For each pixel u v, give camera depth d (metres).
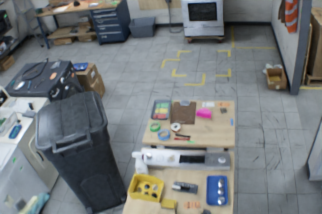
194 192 2.050
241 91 4.222
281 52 4.685
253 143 3.431
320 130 2.586
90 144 2.222
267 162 3.179
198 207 1.980
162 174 2.253
